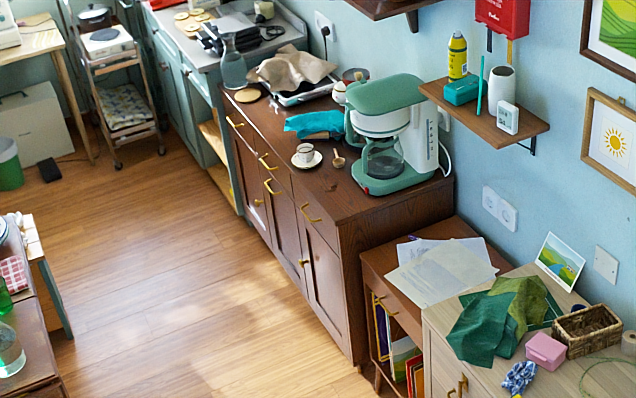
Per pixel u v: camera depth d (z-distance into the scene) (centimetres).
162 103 464.8
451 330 207.3
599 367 193.0
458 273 240.2
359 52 299.7
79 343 328.2
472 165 249.0
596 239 202.8
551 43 193.2
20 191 426.3
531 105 209.4
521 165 223.3
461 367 203.6
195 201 401.1
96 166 438.4
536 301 209.5
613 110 179.6
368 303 264.5
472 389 201.8
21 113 429.0
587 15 176.2
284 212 304.0
